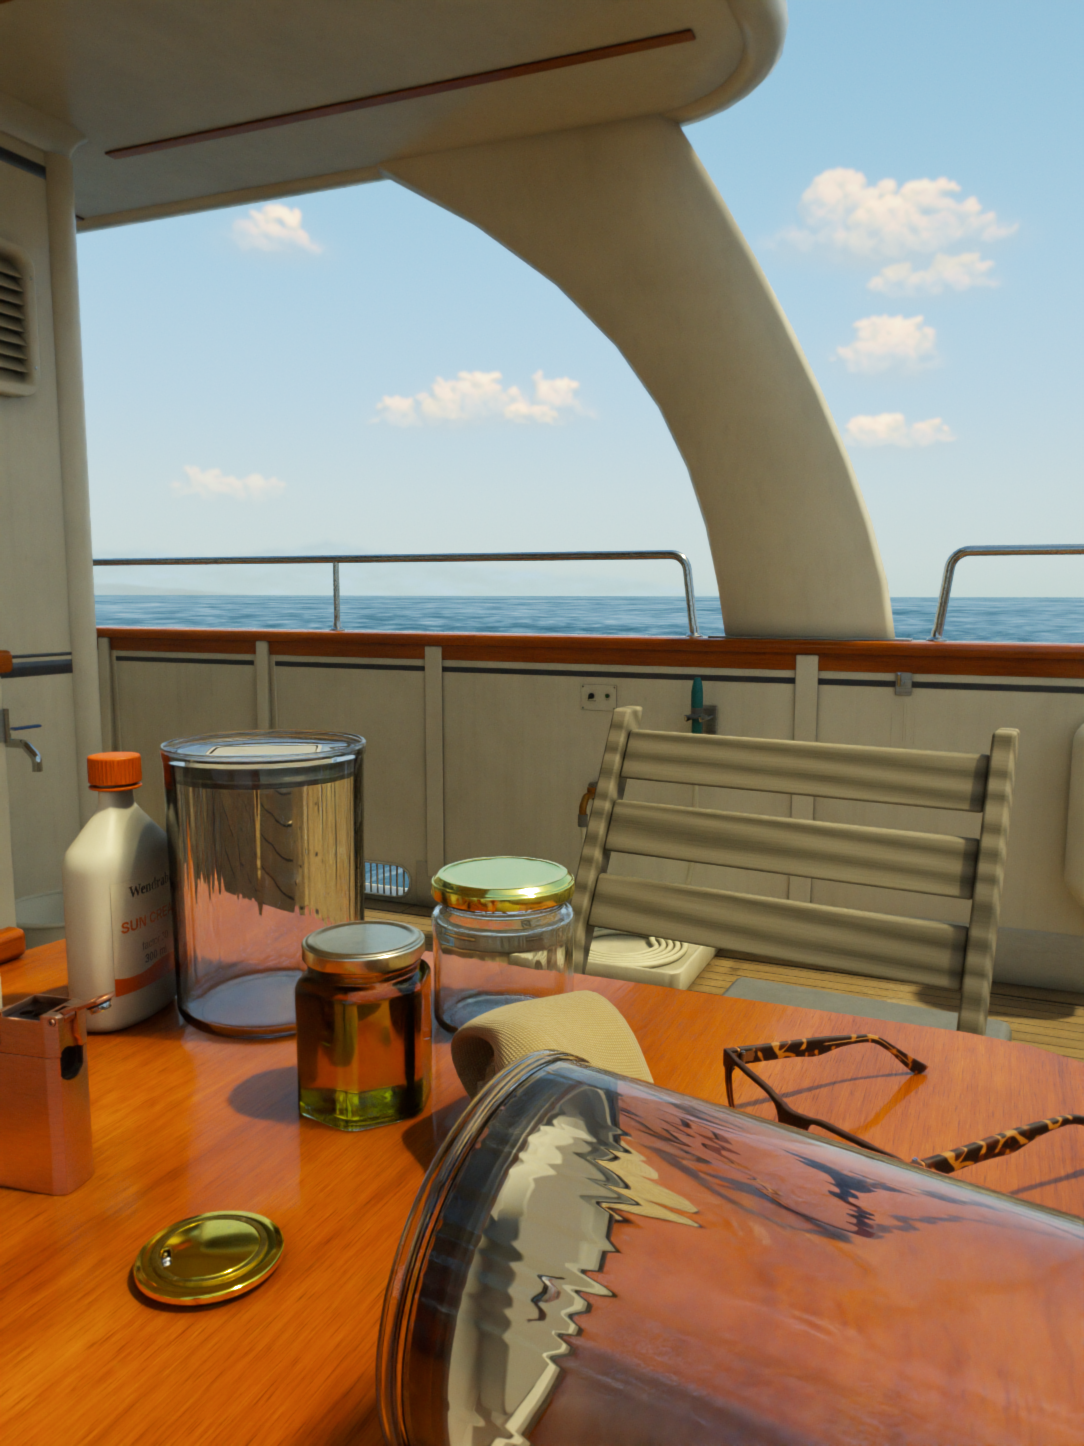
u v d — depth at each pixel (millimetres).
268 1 1996
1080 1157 489
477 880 616
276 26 2083
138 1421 331
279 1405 338
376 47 2162
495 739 3273
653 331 2704
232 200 2967
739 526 2854
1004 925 2755
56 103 2412
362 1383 348
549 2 1997
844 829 1123
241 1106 536
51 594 2611
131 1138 504
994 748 1072
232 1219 426
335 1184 465
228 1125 516
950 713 2748
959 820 2769
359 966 503
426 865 3415
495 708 3260
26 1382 348
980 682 2711
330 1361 357
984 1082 564
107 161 2734
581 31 2099
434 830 3385
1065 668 2627
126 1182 466
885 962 1057
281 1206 448
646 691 3064
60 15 2046
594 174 2569
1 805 1861
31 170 2495
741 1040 617
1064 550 2669
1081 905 2559
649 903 1193
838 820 2891
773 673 2915
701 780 1217
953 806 1081
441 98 2383
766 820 1166
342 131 2554
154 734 3806
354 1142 501
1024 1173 475
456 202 2722
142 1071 575
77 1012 457
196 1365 355
